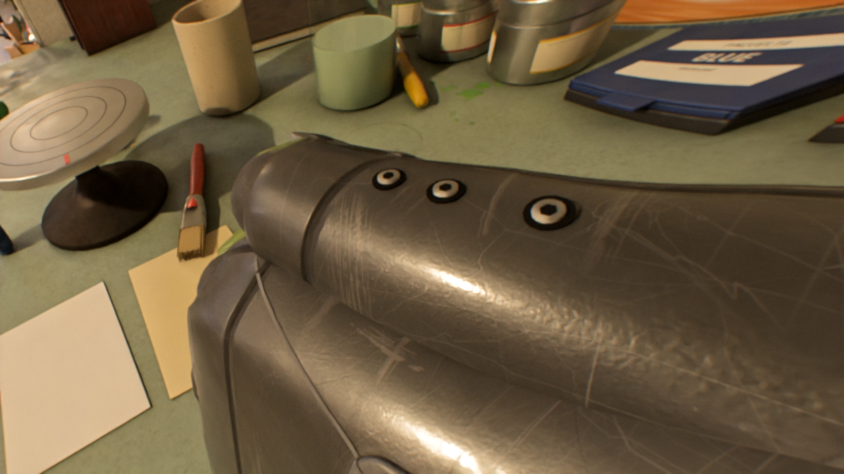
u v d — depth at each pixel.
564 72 0.454
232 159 0.511
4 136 0.445
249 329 0.060
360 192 0.051
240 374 0.062
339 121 0.510
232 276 0.068
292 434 0.056
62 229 0.472
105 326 0.378
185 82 0.688
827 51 0.369
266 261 0.064
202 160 0.497
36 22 0.992
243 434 0.067
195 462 0.282
